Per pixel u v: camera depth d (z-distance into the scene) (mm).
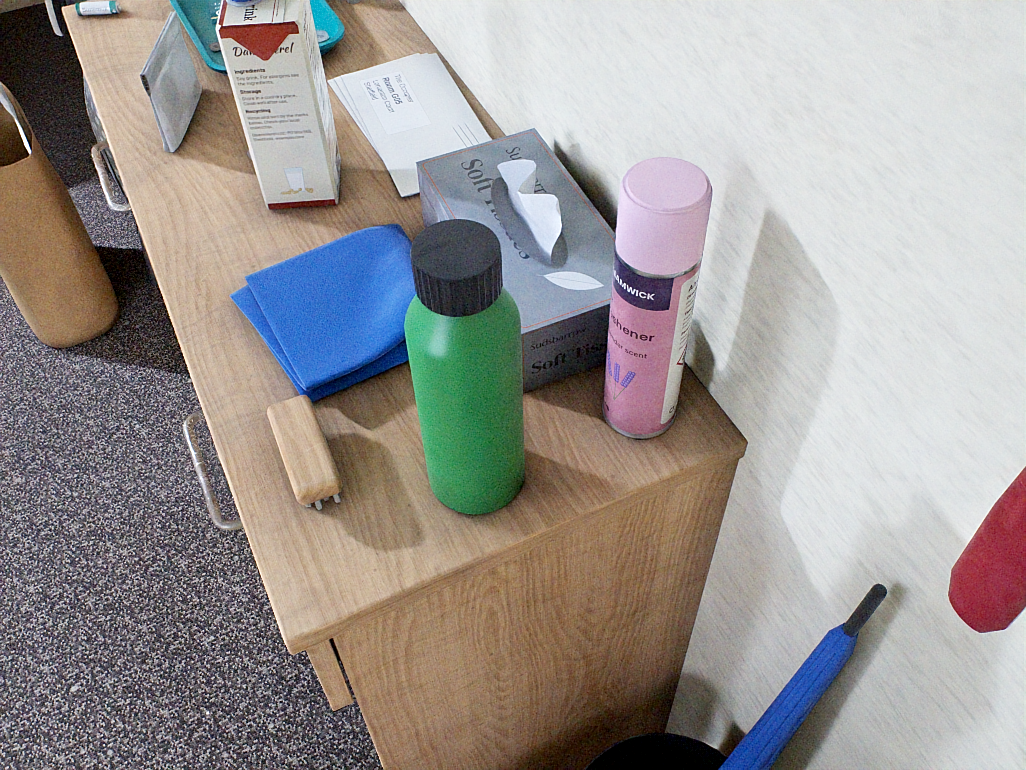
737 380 725
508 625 797
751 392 712
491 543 692
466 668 820
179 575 1624
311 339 793
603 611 866
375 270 841
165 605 1590
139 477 1752
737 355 711
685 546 844
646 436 745
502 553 693
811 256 583
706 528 837
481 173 841
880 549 628
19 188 1693
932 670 623
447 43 1060
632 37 687
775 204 599
